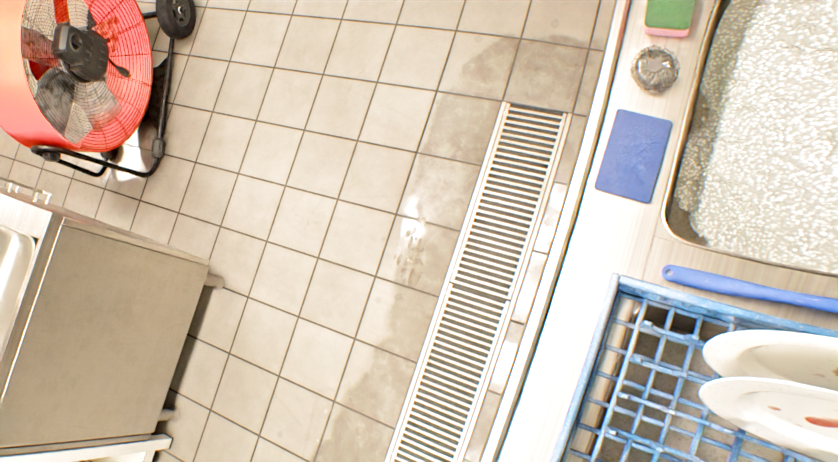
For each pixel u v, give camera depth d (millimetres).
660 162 903
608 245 930
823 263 888
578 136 1765
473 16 1989
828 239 895
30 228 1576
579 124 1769
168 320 2044
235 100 2397
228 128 2389
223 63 2460
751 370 746
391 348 1923
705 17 909
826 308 758
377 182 2047
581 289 939
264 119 2314
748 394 707
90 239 1675
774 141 946
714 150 980
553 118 1813
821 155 916
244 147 2336
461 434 1775
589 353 830
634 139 928
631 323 884
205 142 2432
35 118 2064
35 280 1562
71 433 1810
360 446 1914
